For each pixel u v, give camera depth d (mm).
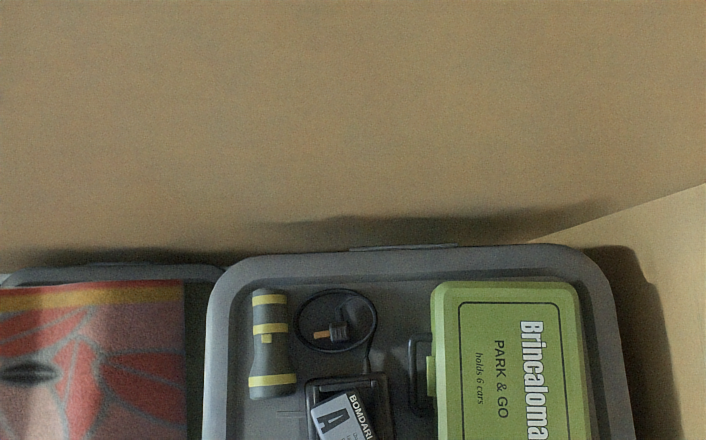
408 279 521
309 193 418
